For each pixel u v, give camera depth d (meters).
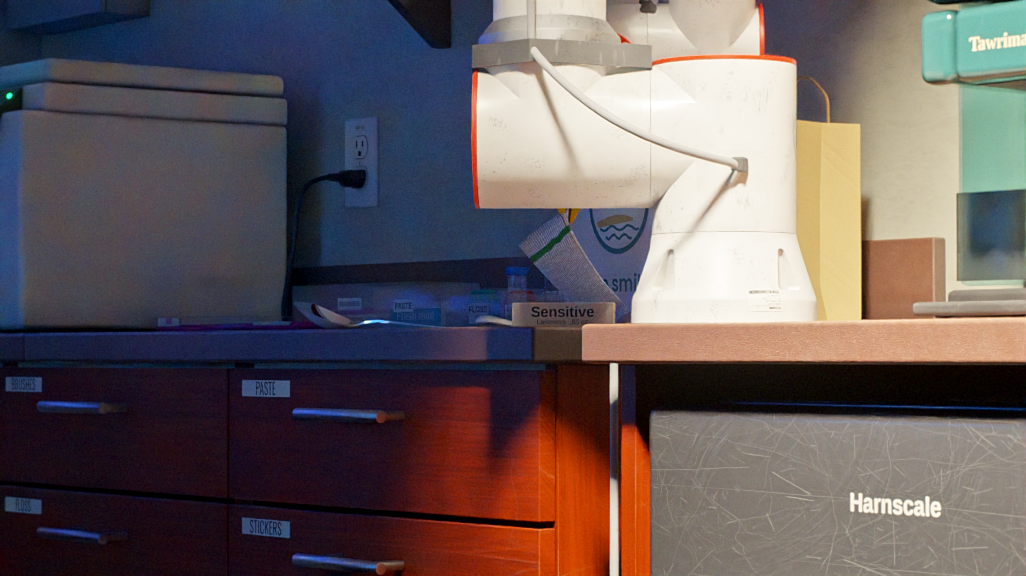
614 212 2.746
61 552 2.942
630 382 2.163
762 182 2.092
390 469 2.458
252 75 3.368
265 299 3.372
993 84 2.079
